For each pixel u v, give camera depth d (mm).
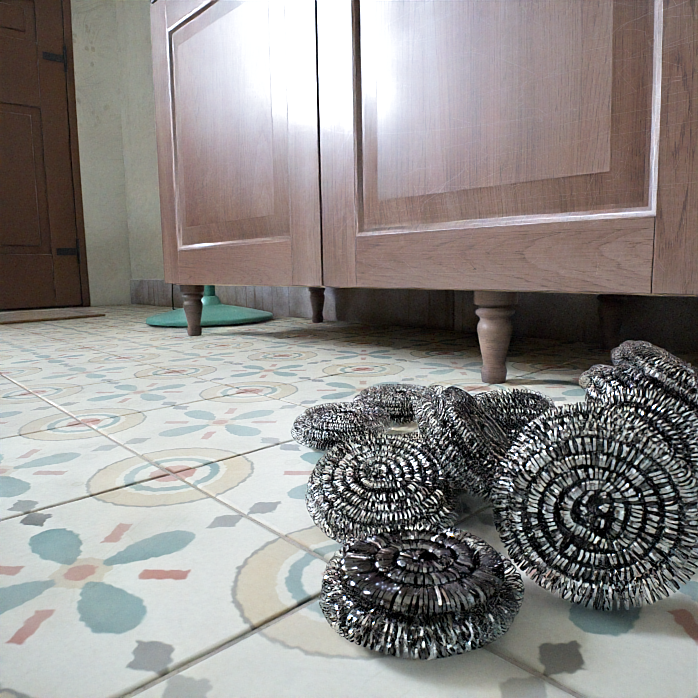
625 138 536
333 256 858
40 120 2324
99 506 364
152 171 2365
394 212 766
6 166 2250
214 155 1075
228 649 223
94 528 332
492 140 639
